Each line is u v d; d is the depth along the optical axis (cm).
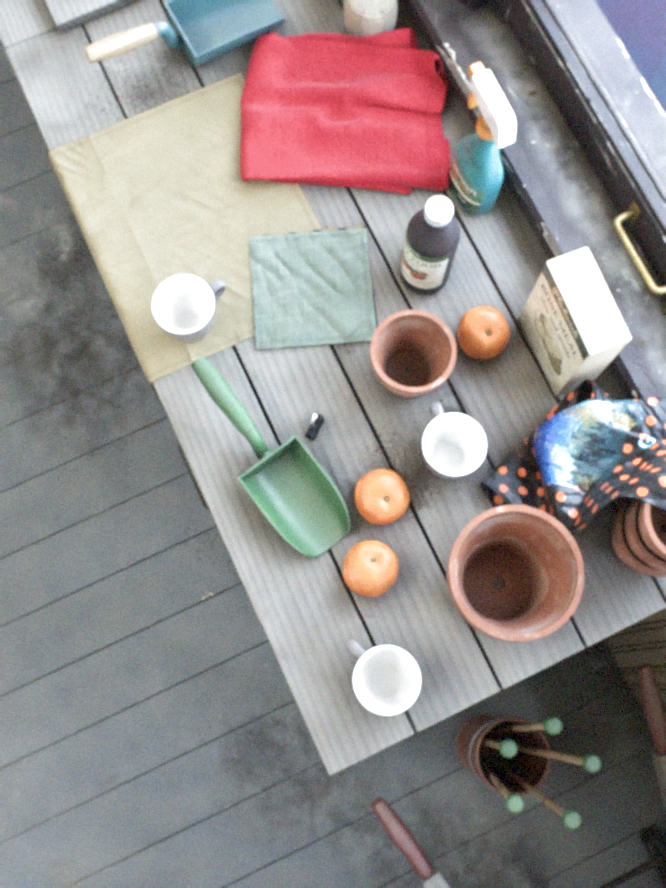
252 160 137.6
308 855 200.1
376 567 122.5
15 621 210.3
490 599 125.8
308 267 136.2
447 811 202.2
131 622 210.4
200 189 139.0
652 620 176.1
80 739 204.9
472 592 126.0
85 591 211.8
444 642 125.3
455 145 140.9
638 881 199.3
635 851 200.6
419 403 132.2
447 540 128.1
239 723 205.8
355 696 123.7
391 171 137.0
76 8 143.4
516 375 133.2
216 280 128.3
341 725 122.9
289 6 145.9
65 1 143.7
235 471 130.0
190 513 215.7
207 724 205.8
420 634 125.5
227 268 136.4
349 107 140.5
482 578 126.4
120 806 202.0
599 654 209.4
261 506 125.0
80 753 204.3
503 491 126.4
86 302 226.5
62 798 202.3
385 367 132.1
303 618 125.8
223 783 203.2
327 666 124.5
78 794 202.5
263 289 135.4
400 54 141.6
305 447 126.7
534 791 165.0
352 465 130.3
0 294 226.9
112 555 213.6
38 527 214.8
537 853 200.4
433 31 138.6
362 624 125.8
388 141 139.8
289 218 138.0
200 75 143.2
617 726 206.1
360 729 122.8
